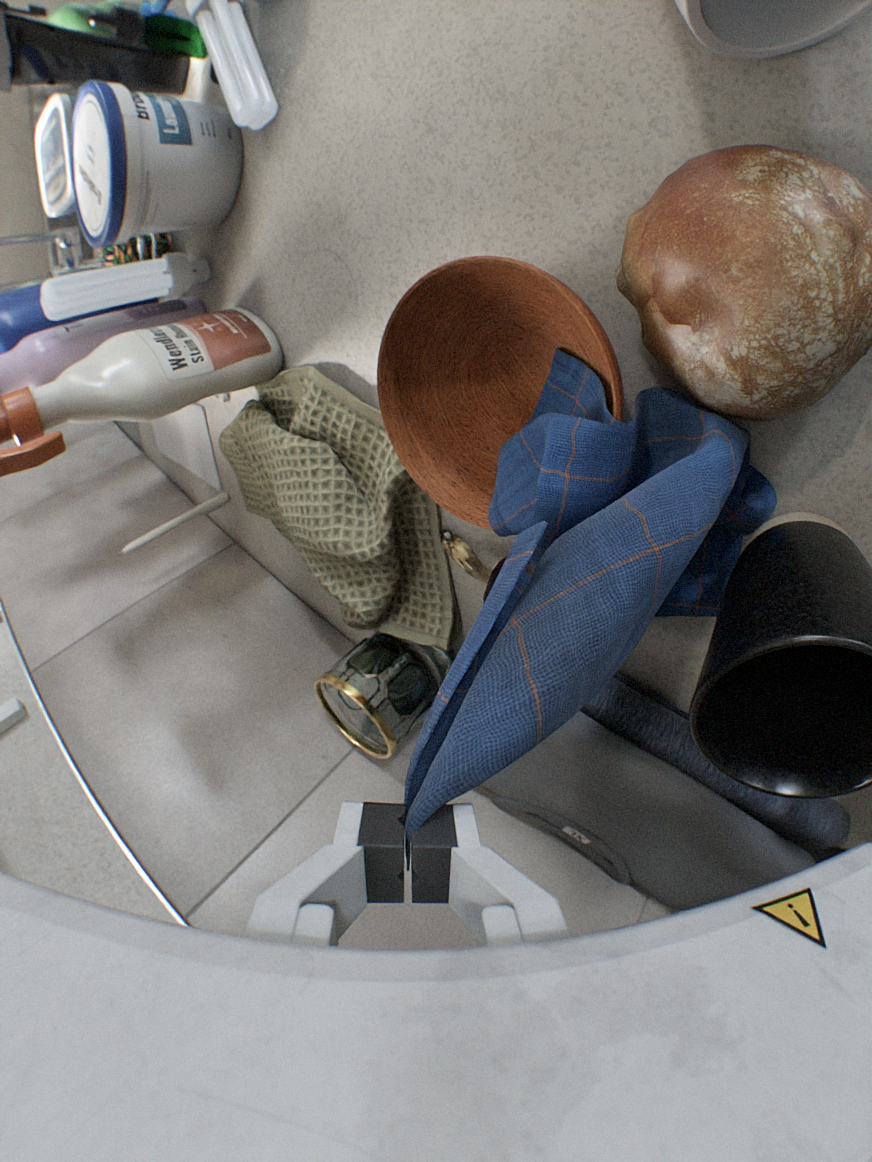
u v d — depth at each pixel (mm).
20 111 414
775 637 104
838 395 144
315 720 383
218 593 461
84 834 243
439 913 277
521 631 111
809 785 119
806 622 102
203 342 265
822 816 193
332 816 319
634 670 271
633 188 150
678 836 236
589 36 121
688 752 224
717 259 104
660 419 173
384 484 284
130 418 235
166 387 240
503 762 94
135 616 406
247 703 376
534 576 132
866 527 158
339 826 79
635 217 129
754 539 172
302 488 313
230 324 286
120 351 225
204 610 439
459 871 75
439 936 263
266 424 315
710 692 134
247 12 177
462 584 321
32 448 174
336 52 172
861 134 93
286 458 312
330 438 304
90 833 246
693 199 105
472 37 141
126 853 240
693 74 112
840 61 83
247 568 500
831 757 120
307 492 310
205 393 274
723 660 116
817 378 112
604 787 252
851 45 78
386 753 322
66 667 335
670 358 142
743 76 104
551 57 133
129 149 172
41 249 596
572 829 308
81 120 170
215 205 256
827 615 101
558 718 105
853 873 50
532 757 271
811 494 168
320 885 62
